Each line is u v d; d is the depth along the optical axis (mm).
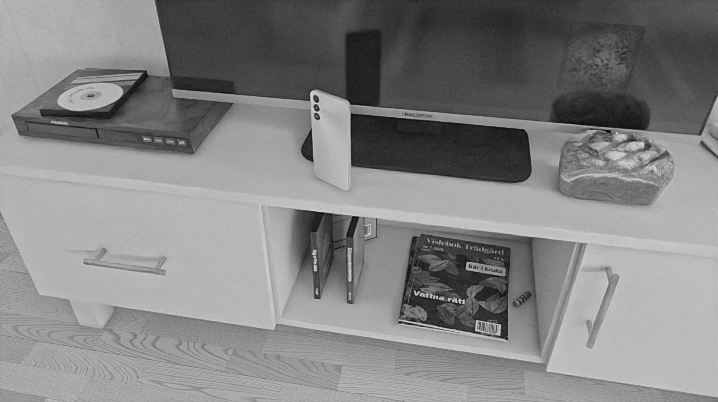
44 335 1354
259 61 1036
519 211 924
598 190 926
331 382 1250
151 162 1041
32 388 1237
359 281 1278
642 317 976
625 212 922
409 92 1017
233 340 1343
